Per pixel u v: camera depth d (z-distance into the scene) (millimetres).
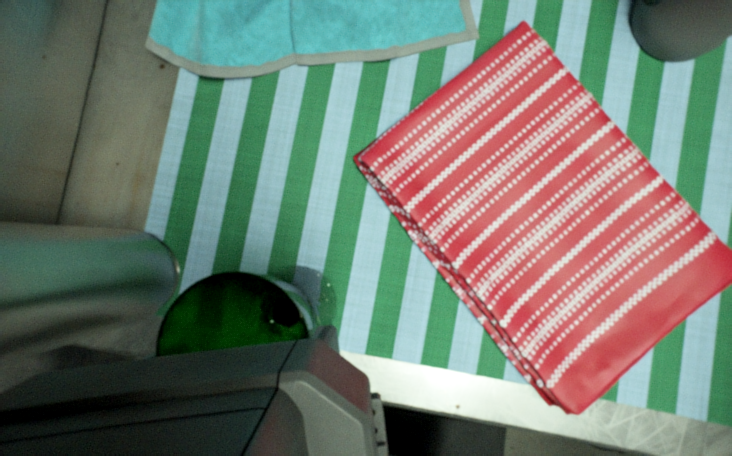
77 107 272
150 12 285
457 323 267
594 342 252
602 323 252
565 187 262
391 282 269
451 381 266
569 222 260
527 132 264
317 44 270
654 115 275
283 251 271
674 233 252
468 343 266
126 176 277
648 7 259
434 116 260
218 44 258
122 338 270
